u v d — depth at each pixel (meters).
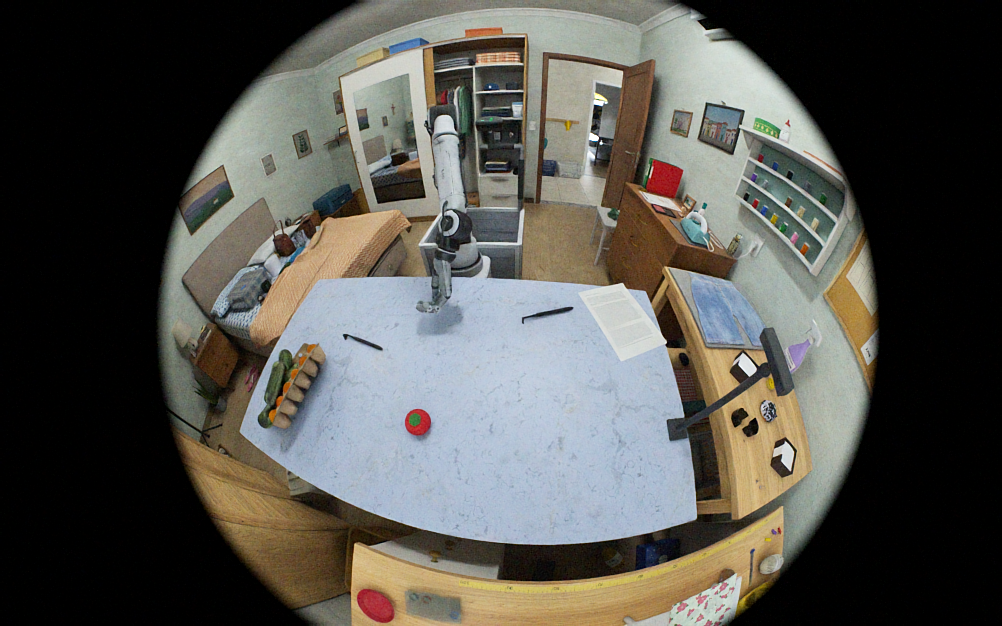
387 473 0.446
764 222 0.667
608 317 0.763
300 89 1.088
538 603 0.271
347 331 0.706
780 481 0.314
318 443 0.460
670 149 1.392
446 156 0.542
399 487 0.429
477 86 1.587
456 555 0.476
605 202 2.798
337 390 0.568
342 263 1.291
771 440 0.409
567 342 0.698
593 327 0.736
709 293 0.795
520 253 1.209
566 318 0.757
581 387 0.608
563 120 3.398
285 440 0.439
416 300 0.799
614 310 0.783
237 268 1.270
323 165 2.255
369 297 0.811
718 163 0.898
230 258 1.139
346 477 0.420
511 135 2.092
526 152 2.537
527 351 0.677
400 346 0.676
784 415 0.448
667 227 1.010
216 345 0.934
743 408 0.470
